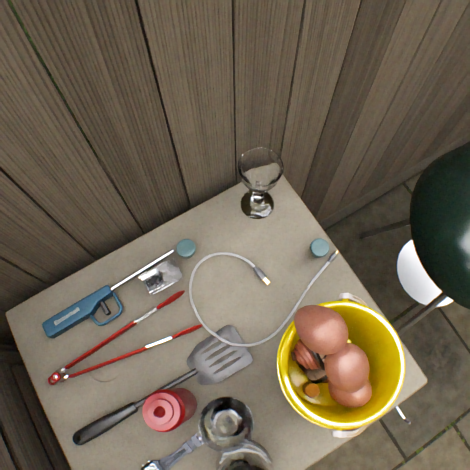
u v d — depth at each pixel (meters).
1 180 0.455
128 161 0.570
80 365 0.655
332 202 1.365
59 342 0.669
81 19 0.342
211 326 0.677
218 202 0.761
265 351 0.660
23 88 0.369
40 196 0.524
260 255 0.722
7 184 0.467
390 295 1.543
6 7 0.291
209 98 0.546
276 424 0.617
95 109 0.450
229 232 0.739
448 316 1.504
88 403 0.632
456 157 0.893
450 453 1.315
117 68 0.416
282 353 0.537
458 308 1.514
